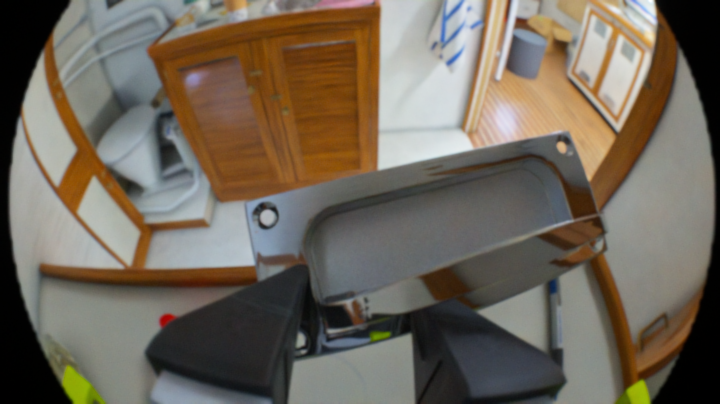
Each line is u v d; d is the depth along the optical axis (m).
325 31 0.881
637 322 0.532
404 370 0.217
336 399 0.204
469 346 0.064
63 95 0.665
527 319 0.236
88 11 0.803
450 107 1.672
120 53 1.100
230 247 1.316
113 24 0.929
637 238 0.571
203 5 0.951
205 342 0.051
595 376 0.190
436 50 1.350
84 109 1.012
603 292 0.238
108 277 0.247
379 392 0.207
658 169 0.479
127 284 0.255
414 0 1.172
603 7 1.455
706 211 0.283
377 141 1.276
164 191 1.403
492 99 2.007
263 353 0.053
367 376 0.215
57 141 0.673
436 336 0.070
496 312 0.243
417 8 1.205
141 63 1.187
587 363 0.200
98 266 0.419
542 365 0.055
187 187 1.415
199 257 1.281
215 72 0.938
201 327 0.056
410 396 0.204
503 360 0.058
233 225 1.390
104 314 0.233
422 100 1.622
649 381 0.140
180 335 0.051
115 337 0.219
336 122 1.183
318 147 1.279
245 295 0.075
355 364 0.222
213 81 0.960
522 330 0.230
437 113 1.700
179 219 1.296
